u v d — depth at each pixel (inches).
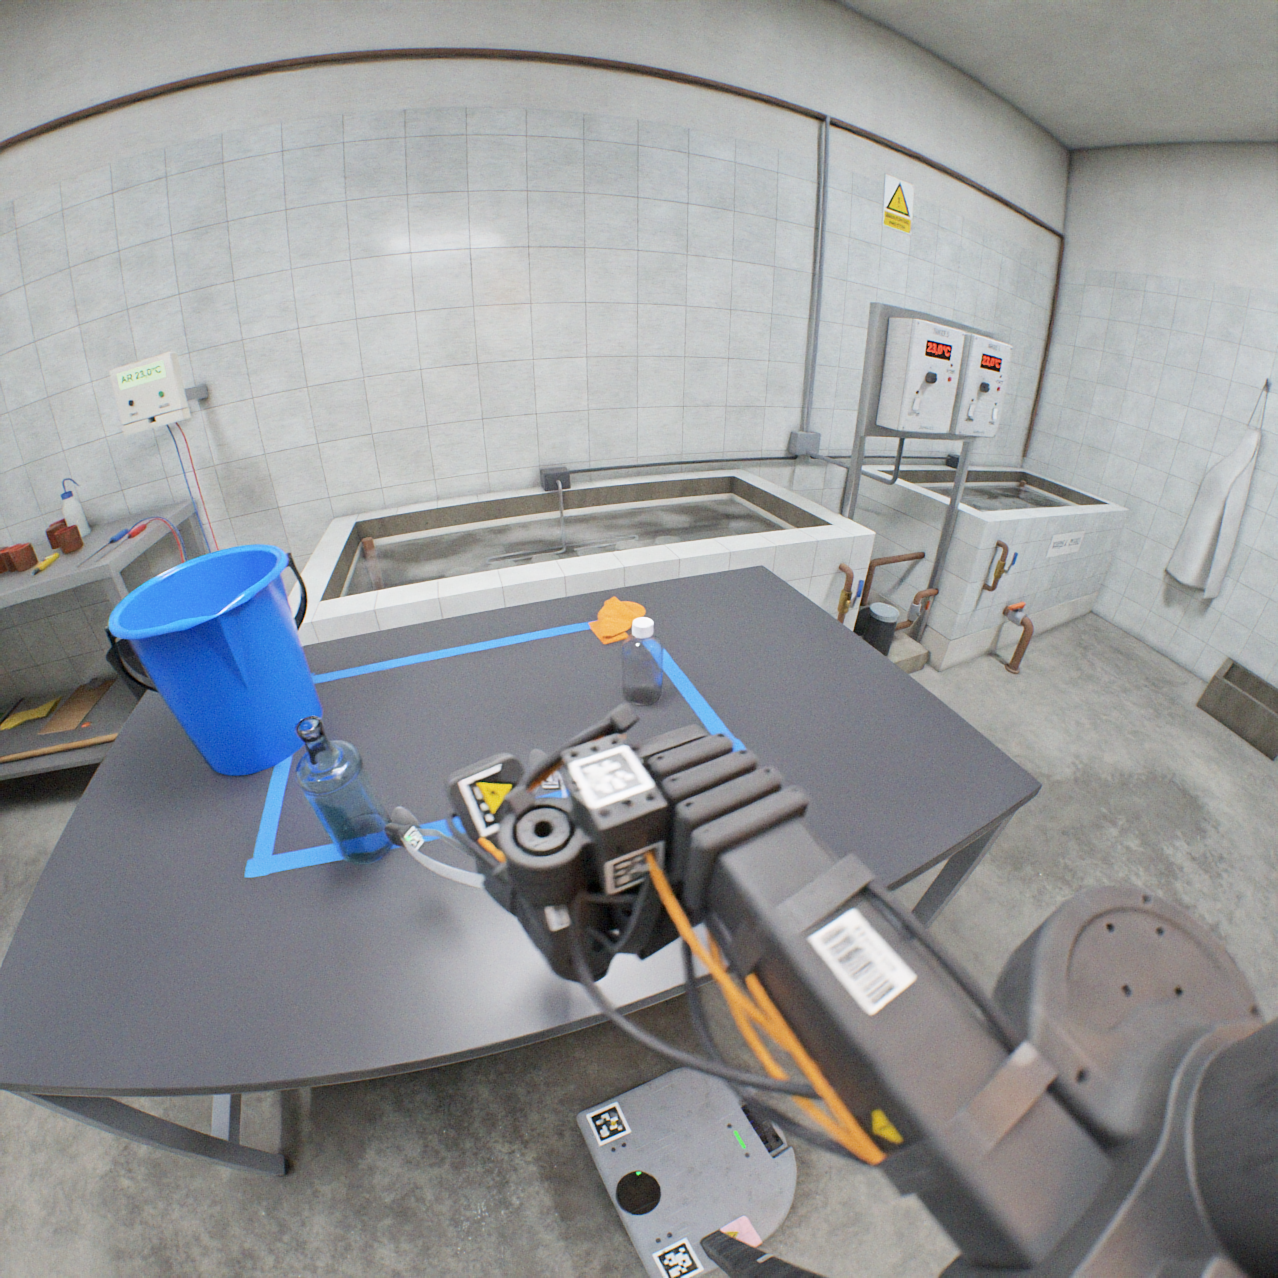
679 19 42.92
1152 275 65.08
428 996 15.33
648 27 42.84
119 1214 14.35
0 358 32.89
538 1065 33.32
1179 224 54.82
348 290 50.86
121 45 21.15
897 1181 4.20
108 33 19.31
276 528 62.03
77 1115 10.24
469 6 35.39
